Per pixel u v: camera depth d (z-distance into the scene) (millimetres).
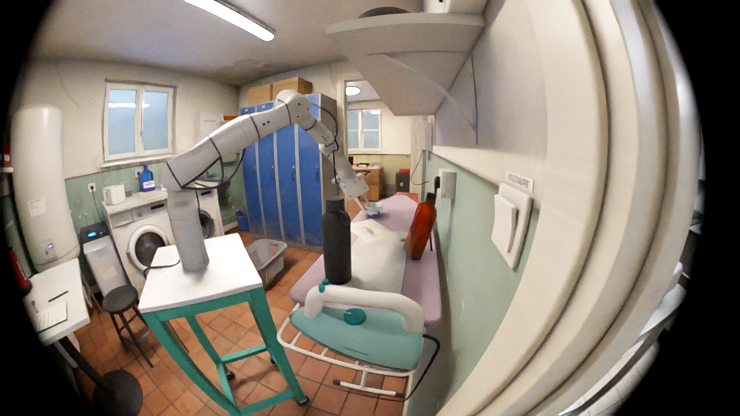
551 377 57
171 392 406
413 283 486
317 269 567
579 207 74
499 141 240
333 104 2340
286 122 601
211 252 570
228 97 2685
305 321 334
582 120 68
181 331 885
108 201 897
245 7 1026
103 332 460
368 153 5025
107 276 756
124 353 445
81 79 599
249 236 2666
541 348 78
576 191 78
